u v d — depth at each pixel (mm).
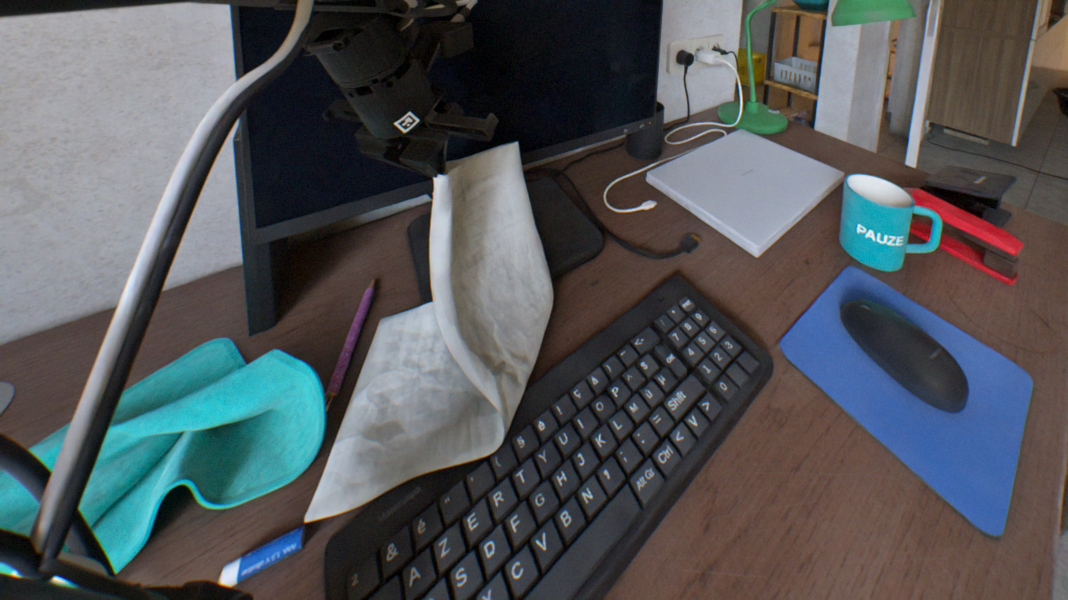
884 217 510
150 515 263
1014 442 335
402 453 310
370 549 254
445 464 292
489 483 284
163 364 373
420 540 255
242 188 383
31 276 404
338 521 276
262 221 374
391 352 384
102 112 419
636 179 710
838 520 287
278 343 396
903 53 2569
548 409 331
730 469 313
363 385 358
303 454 307
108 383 148
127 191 438
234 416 317
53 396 343
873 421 346
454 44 371
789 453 325
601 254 530
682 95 1013
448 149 470
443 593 235
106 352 147
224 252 495
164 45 441
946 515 292
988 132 2343
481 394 353
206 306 433
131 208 441
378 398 347
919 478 311
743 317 446
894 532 282
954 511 294
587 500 277
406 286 468
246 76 171
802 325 435
